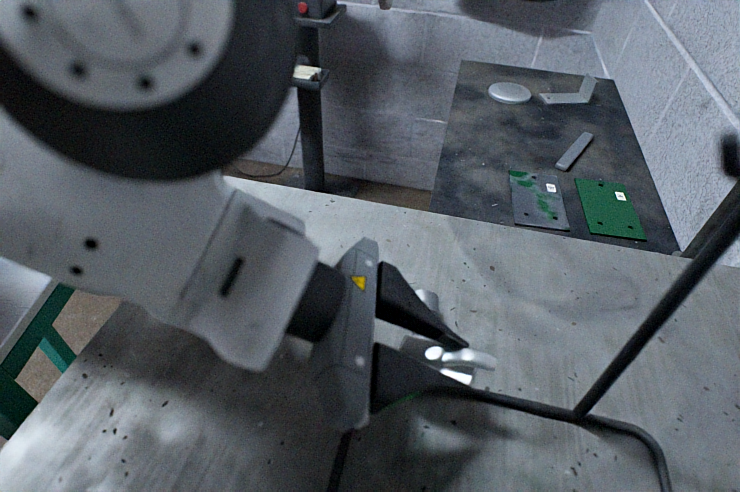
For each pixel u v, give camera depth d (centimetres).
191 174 15.7
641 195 78.9
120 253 21.2
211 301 22.0
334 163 211.4
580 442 35.2
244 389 37.1
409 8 157.6
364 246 32.9
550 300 45.6
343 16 164.4
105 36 11.8
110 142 13.5
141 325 41.2
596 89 109.9
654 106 90.5
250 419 35.4
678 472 33.9
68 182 20.0
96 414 35.1
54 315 55.4
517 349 41.2
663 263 50.2
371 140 198.2
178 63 12.5
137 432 34.2
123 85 12.3
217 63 13.0
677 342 42.5
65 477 31.8
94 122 12.9
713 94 70.5
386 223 53.0
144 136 13.4
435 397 37.4
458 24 157.4
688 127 75.8
